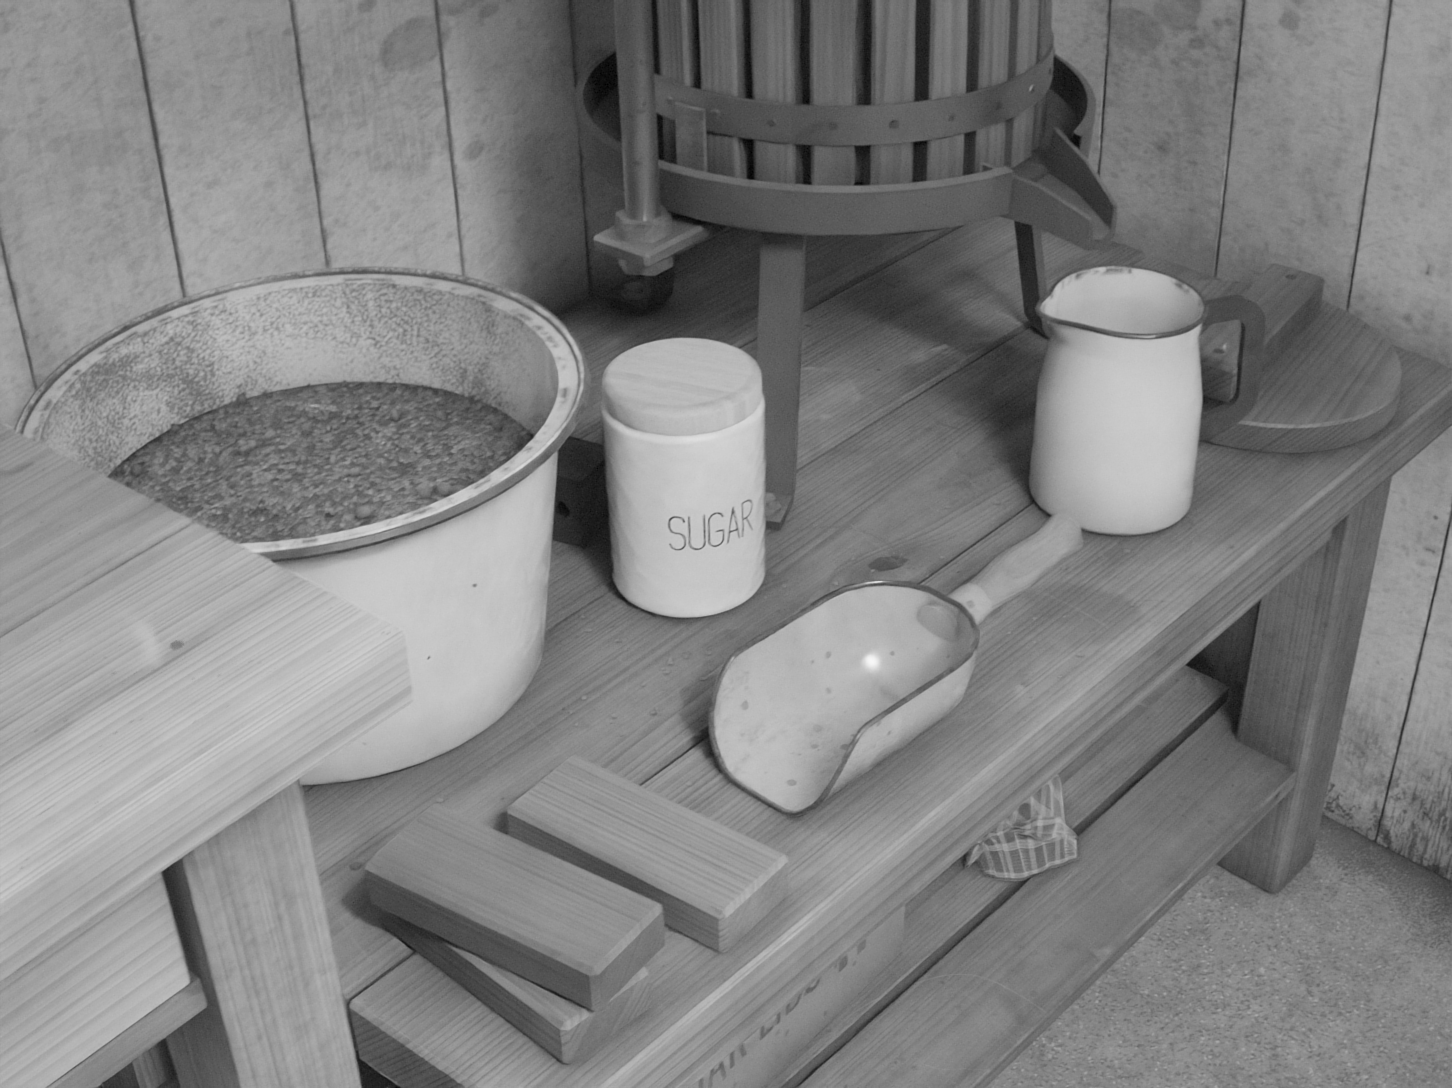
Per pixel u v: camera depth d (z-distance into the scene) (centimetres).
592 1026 106.5
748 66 123.6
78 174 124.1
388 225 145.4
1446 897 183.5
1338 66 144.7
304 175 137.4
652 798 116.2
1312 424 141.6
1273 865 182.3
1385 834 187.3
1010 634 129.7
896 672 126.1
